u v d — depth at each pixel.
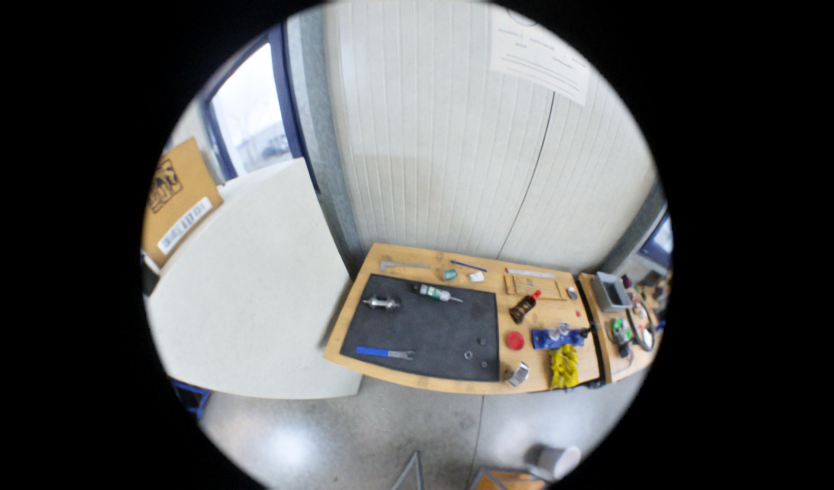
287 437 0.634
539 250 0.813
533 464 0.416
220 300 0.191
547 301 0.585
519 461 0.483
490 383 0.407
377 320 0.574
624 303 0.419
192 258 0.130
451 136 0.531
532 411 0.765
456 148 0.563
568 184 0.494
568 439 0.447
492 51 0.235
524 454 0.516
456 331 0.539
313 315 0.523
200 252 0.146
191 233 0.153
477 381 0.412
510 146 0.490
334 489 0.389
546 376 0.378
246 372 0.226
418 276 0.710
